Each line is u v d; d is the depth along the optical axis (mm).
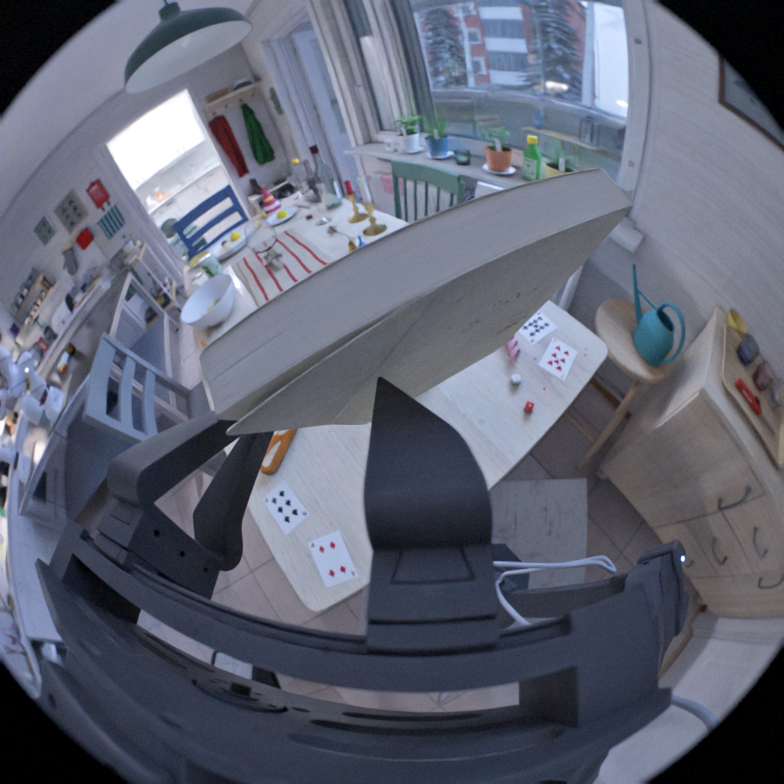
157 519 53
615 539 843
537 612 257
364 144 1367
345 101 1112
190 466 68
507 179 795
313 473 507
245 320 65
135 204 1619
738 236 228
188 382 1782
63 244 1186
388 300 62
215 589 1043
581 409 1168
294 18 586
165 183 2806
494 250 61
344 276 64
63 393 855
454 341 124
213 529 79
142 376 1614
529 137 620
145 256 2045
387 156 1142
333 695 718
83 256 1463
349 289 63
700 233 357
